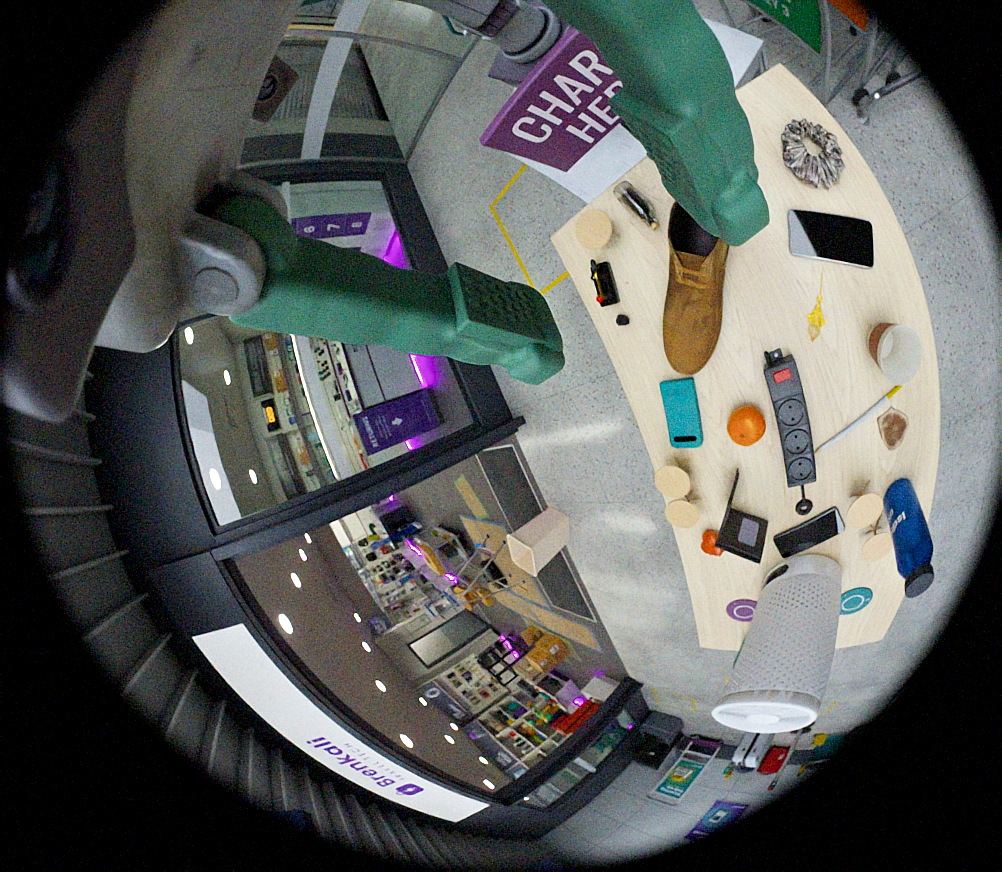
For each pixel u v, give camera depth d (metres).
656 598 1.688
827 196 0.190
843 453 0.242
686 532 0.508
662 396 0.489
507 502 2.935
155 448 0.810
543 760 1.118
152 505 0.674
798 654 0.120
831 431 0.261
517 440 2.495
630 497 1.728
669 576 1.572
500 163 1.783
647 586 1.742
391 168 2.585
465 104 1.823
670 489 0.462
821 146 0.157
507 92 1.504
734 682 0.165
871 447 0.196
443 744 1.735
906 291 0.120
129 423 0.698
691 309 0.367
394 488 1.601
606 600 2.146
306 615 1.970
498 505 3.111
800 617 0.177
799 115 0.162
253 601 0.920
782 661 0.130
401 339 0.069
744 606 0.383
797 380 0.281
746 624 0.374
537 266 1.832
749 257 0.324
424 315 0.065
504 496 2.944
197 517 0.879
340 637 2.456
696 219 0.058
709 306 0.350
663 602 1.638
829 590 0.195
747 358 0.367
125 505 0.507
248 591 0.942
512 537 2.051
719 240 0.272
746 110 0.225
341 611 3.468
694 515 0.429
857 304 0.201
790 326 0.300
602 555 2.053
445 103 1.988
